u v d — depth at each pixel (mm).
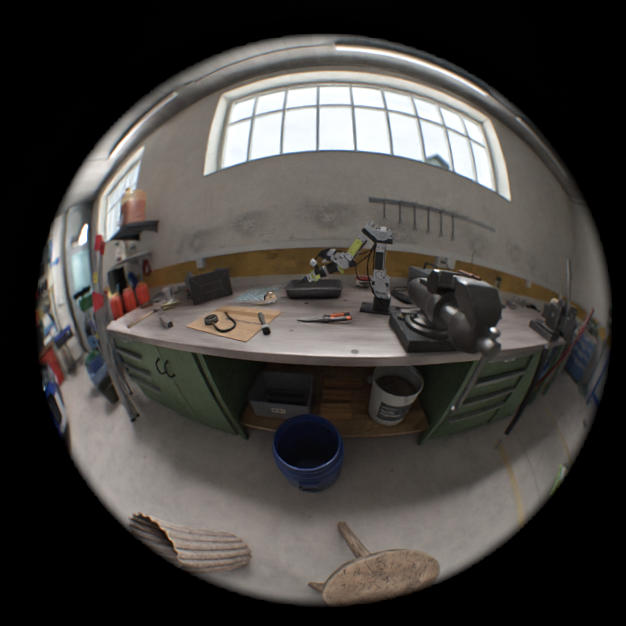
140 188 899
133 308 1114
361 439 1047
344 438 1064
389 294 856
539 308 992
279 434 656
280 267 1346
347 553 304
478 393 686
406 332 578
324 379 1361
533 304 1098
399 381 1068
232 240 1259
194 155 854
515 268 1095
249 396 1004
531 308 1030
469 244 1110
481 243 1081
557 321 406
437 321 492
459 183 884
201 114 572
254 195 1094
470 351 339
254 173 1007
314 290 1025
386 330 697
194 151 830
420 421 971
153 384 893
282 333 681
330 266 901
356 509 583
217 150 980
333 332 688
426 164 870
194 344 589
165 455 679
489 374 625
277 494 668
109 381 900
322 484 555
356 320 783
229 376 959
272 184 1055
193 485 567
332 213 1144
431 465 762
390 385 1042
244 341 617
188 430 958
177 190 1012
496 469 500
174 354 670
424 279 589
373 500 626
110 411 712
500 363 593
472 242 1096
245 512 512
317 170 997
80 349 1091
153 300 1209
